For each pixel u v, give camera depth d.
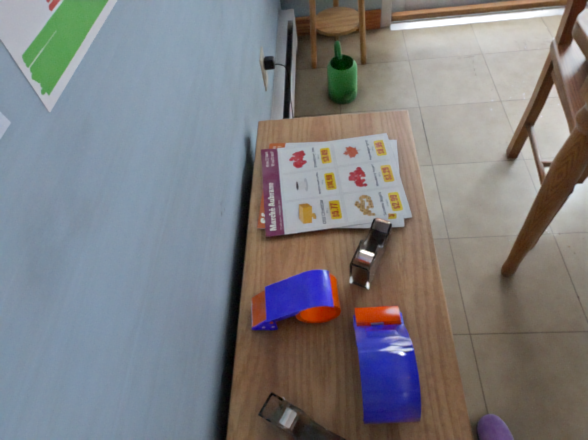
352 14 1.821
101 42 0.414
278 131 1.053
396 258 0.816
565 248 1.282
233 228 0.889
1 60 0.288
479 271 1.270
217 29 0.842
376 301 0.770
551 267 1.252
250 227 0.895
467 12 2.003
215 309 0.737
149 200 0.502
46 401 0.314
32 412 0.300
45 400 0.313
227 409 0.779
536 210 0.999
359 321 0.688
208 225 0.722
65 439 0.333
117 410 0.410
